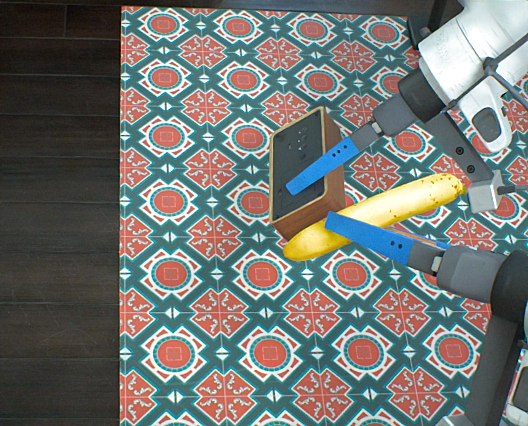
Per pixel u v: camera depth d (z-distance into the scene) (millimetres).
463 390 1143
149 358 1125
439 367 1158
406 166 1339
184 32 1448
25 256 2162
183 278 1194
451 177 861
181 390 1105
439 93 1021
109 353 2044
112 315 2098
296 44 1458
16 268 2141
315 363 1144
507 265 741
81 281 2140
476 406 752
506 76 1001
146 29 1443
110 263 2176
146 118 1340
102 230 2226
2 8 2618
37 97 2442
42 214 2234
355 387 1131
